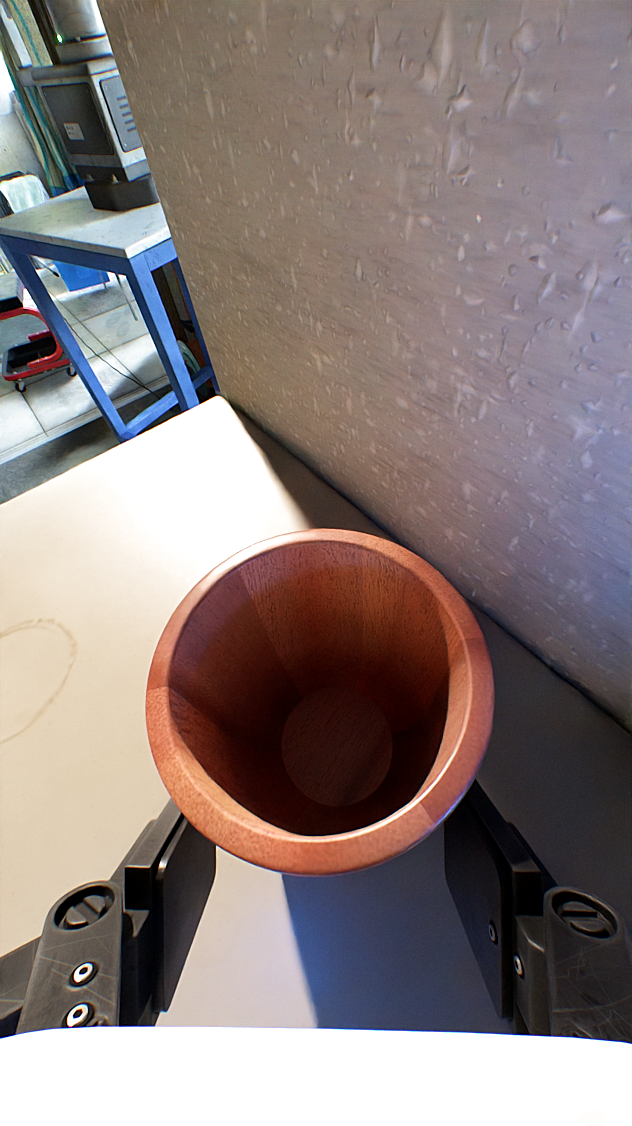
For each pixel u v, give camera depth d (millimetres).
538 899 76
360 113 119
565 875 145
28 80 900
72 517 276
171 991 82
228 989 137
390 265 140
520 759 167
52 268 3250
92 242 833
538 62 83
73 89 808
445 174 109
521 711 177
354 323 170
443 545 209
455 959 135
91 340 2440
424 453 181
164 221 864
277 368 246
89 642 219
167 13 157
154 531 261
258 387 283
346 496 267
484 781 164
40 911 154
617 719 176
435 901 144
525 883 76
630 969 60
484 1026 126
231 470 287
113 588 238
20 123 2975
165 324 921
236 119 159
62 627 227
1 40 1256
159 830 89
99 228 884
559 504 139
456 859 103
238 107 155
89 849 164
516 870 76
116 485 290
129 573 243
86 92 796
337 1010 132
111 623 225
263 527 253
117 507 277
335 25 111
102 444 1831
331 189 142
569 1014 54
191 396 1064
